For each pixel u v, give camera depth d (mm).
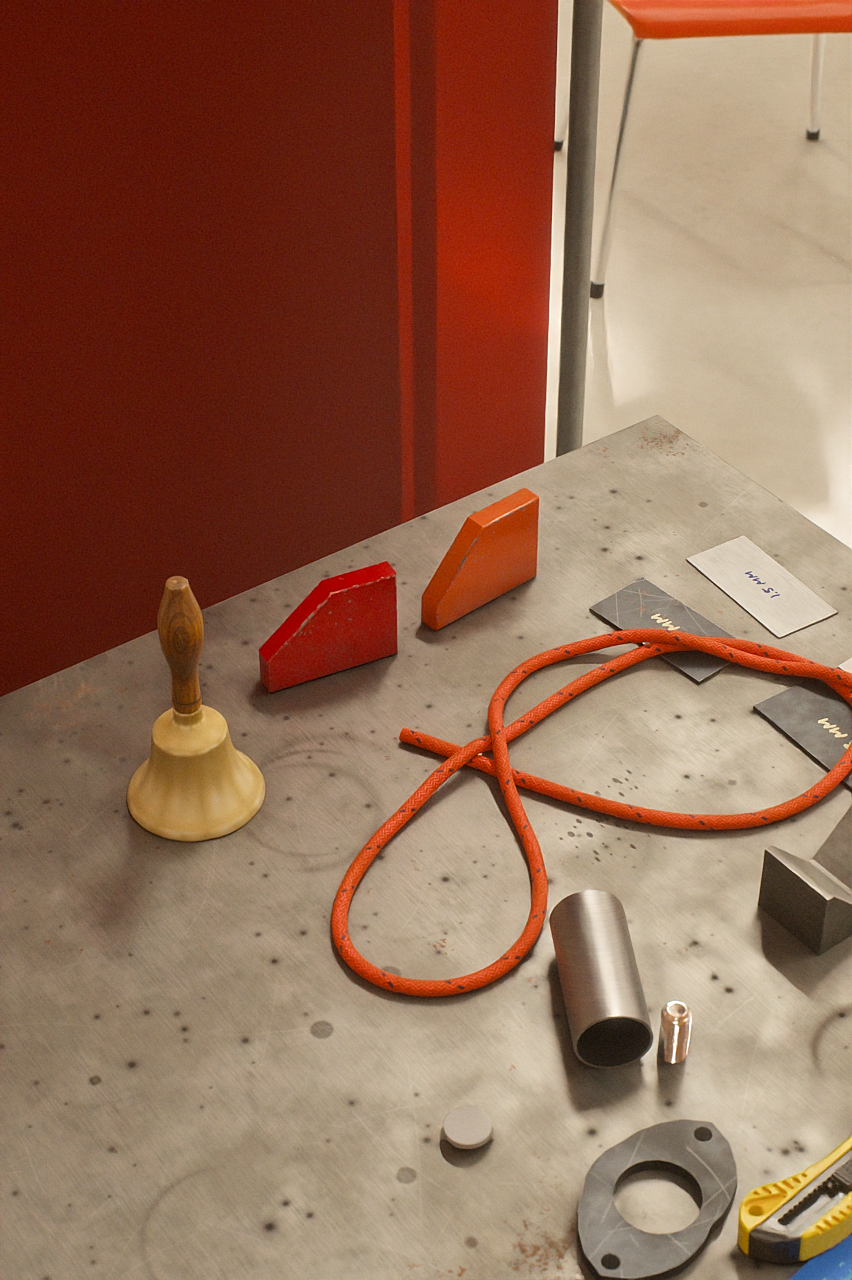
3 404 1636
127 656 1420
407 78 1705
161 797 1290
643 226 3606
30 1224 1082
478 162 1799
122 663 1415
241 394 1771
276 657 1373
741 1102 1139
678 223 3614
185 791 1283
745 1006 1189
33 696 1390
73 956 1220
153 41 1552
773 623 1441
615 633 1411
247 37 1593
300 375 1797
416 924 1238
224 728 1286
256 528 1861
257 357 1760
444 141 1764
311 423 1833
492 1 1719
